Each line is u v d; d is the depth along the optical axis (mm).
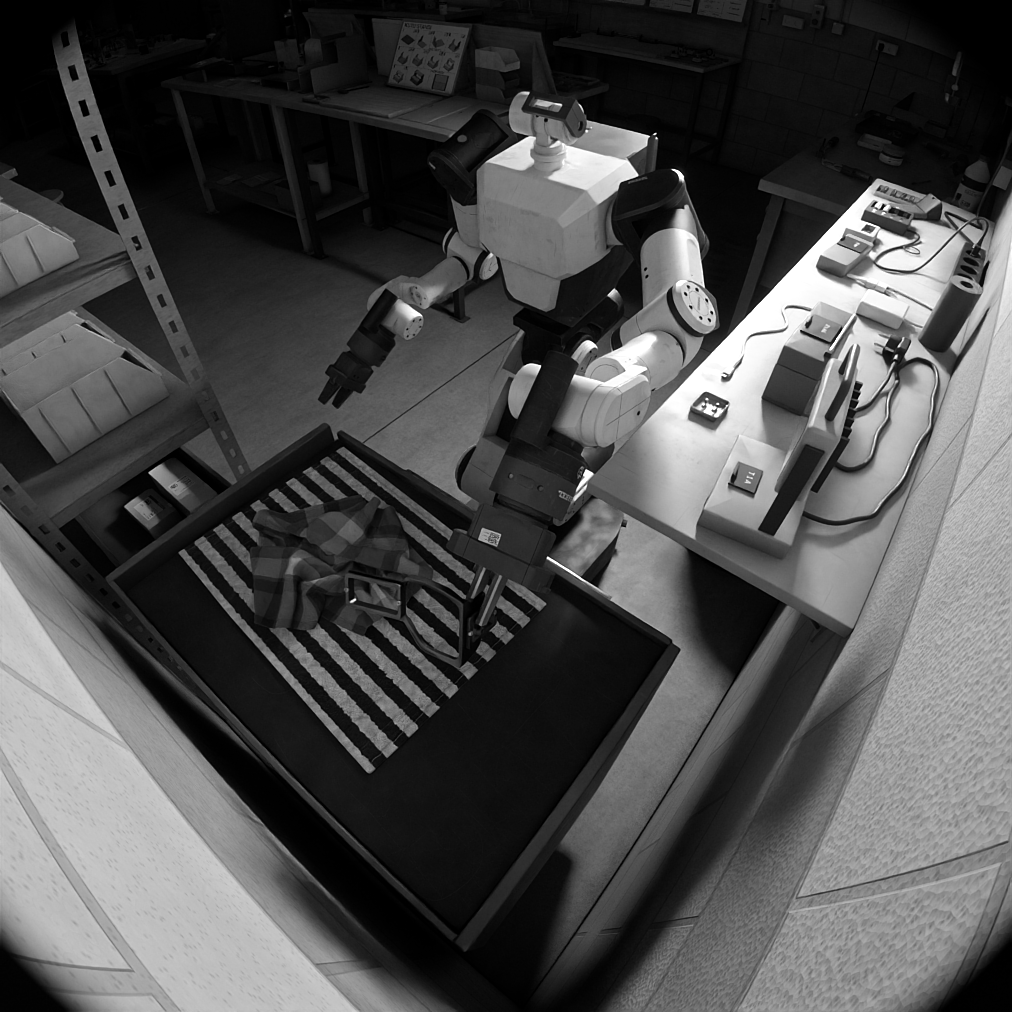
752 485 711
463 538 608
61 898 144
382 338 1250
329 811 643
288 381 2534
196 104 5761
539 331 1211
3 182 1098
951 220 1360
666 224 841
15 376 952
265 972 232
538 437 562
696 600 1835
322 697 722
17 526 808
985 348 737
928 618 404
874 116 2517
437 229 3499
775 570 670
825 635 760
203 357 2656
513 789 659
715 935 407
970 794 217
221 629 786
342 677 740
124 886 190
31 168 4773
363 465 982
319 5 4904
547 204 931
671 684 1656
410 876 598
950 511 504
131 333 2805
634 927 709
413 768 673
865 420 843
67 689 354
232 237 3479
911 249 1238
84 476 950
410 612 801
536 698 729
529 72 2447
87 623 703
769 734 717
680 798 1150
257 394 2477
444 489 2131
